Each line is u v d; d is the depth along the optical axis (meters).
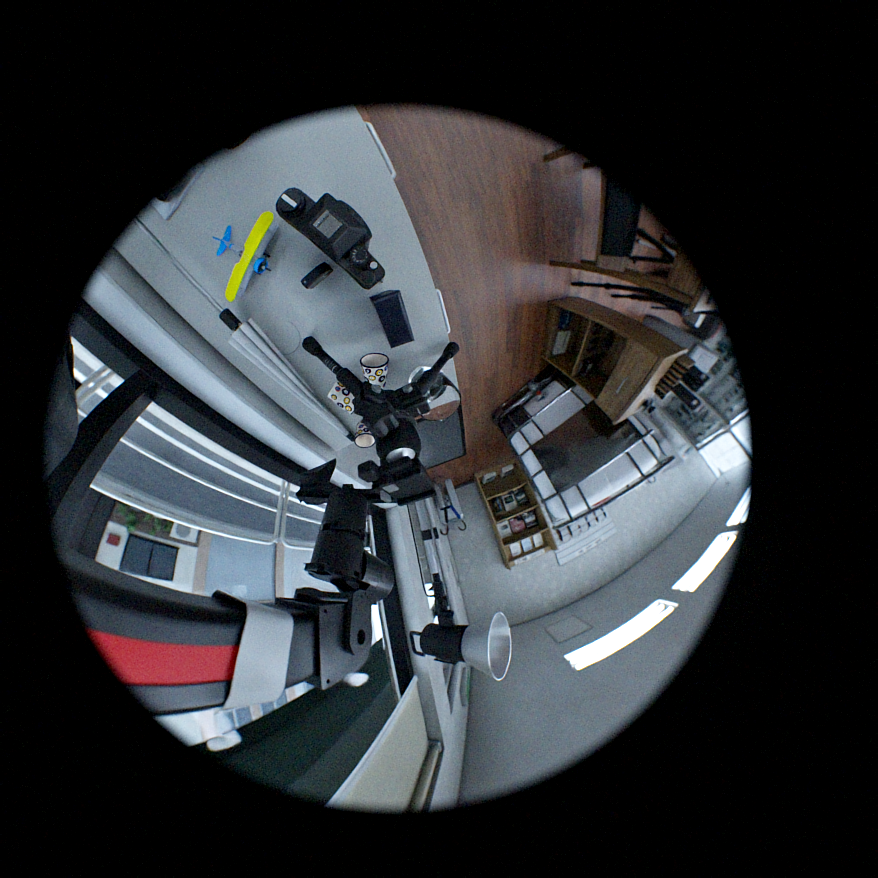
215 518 3.139
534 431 1.096
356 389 0.212
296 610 0.078
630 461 0.478
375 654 1.296
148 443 0.843
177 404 0.159
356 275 0.115
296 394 0.269
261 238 0.067
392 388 0.337
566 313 0.558
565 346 0.761
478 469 2.509
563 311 0.561
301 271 0.131
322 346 0.236
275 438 0.333
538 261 0.395
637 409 0.406
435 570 0.454
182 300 0.081
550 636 0.863
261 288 0.131
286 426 0.340
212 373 0.177
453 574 1.853
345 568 0.131
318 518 3.695
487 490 2.615
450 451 1.907
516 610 1.524
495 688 0.557
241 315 0.149
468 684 0.568
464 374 1.079
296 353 0.233
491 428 1.665
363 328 0.226
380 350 0.264
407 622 0.546
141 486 1.326
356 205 0.073
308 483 0.231
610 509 1.417
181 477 1.494
